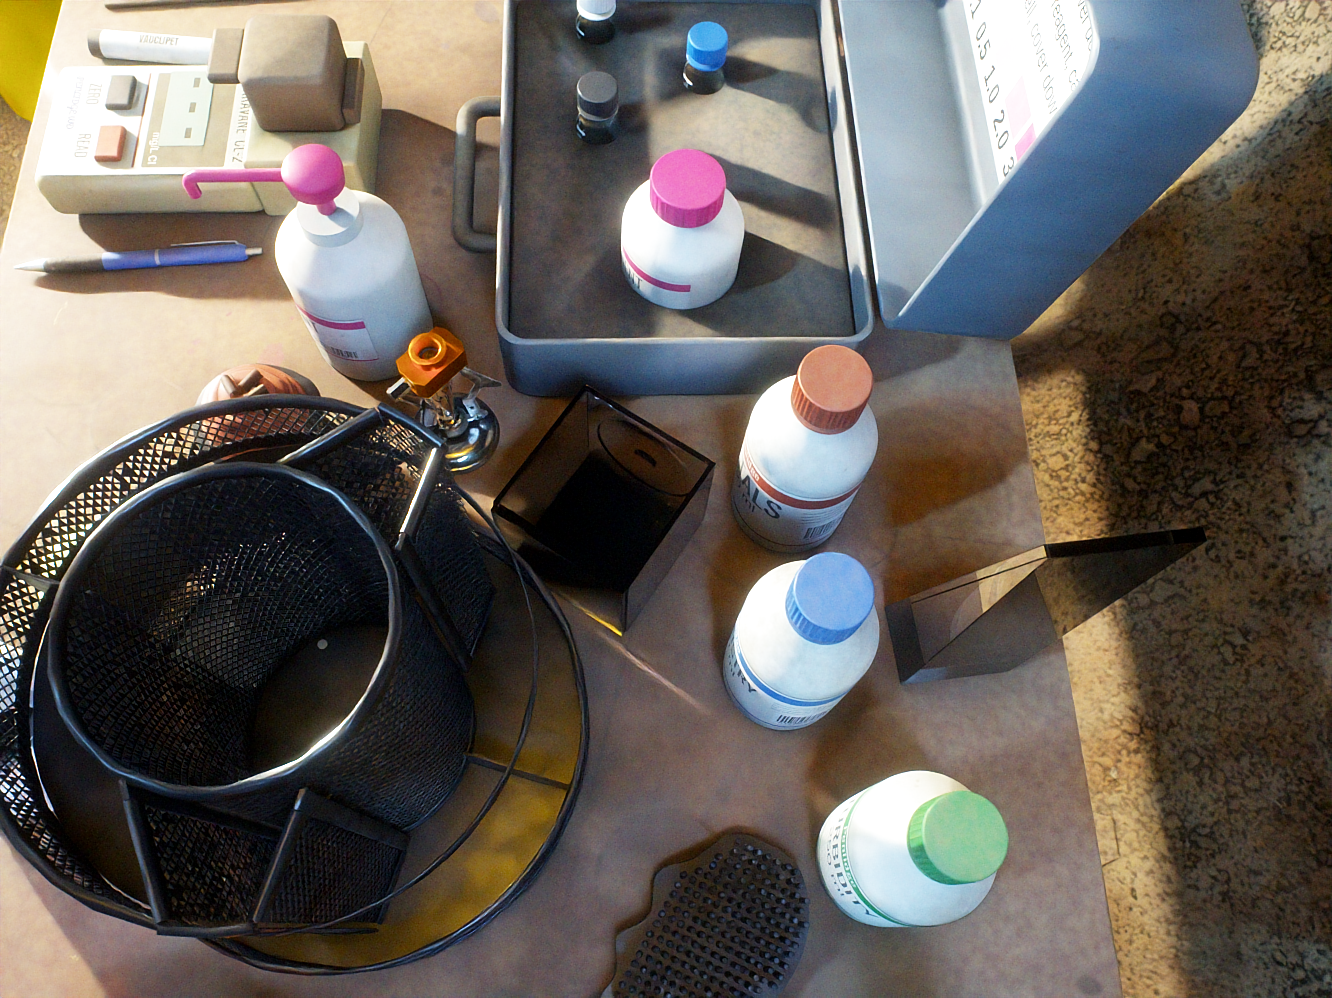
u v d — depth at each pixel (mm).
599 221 603
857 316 584
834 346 459
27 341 596
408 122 668
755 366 575
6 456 570
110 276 614
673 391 598
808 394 450
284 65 562
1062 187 442
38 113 654
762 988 486
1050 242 479
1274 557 1016
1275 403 1052
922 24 646
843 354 458
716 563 572
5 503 560
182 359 597
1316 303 1037
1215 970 999
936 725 546
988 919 513
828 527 547
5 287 608
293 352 603
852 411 451
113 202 611
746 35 661
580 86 596
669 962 488
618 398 605
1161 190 447
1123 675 1133
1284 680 985
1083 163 428
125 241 624
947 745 543
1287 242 1083
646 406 604
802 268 599
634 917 504
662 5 666
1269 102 1137
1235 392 1089
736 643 482
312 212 504
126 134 608
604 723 537
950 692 553
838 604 416
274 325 609
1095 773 1136
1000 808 533
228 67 564
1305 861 946
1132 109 400
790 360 571
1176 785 1062
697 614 560
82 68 624
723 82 655
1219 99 398
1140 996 1042
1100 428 1223
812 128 637
